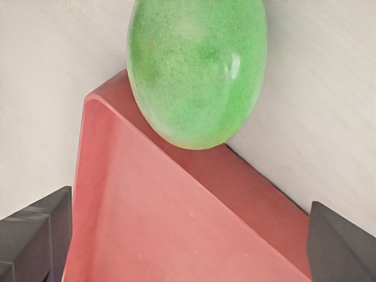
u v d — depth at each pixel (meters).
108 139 0.322
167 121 0.215
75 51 0.316
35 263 0.112
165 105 0.211
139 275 0.378
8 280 0.098
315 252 0.134
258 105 0.261
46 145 0.375
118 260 0.384
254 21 0.205
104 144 0.321
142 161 0.323
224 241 0.314
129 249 0.371
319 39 0.228
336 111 0.239
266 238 0.253
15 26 0.337
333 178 0.255
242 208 0.259
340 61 0.227
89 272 0.407
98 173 0.334
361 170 0.245
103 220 0.371
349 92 0.231
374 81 0.222
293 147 0.260
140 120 0.271
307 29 0.229
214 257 0.325
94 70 0.314
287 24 0.233
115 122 0.315
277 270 0.300
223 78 0.203
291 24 0.232
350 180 0.250
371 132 0.233
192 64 0.201
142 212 0.344
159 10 0.203
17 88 0.365
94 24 0.298
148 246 0.357
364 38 0.217
